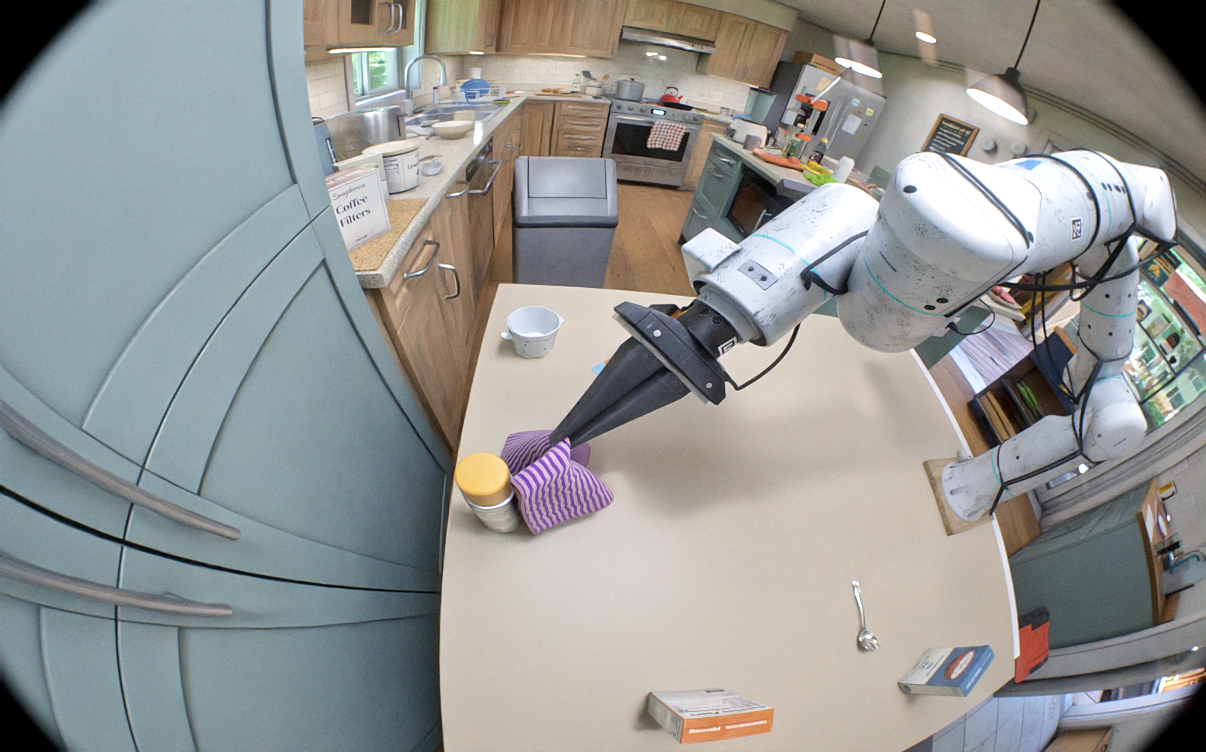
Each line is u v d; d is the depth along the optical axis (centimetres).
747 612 41.6
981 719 55.2
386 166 60.8
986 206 11.9
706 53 206.8
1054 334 112.9
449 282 101.1
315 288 37.7
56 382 6.5
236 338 24.0
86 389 9.0
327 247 37.6
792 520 51.2
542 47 193.7
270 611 22.8
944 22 58.1
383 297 56.1
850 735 27.1
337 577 37.8
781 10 146.9
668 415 60.9
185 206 14.6
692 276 34.8
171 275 15.5
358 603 41.2
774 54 193.9
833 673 35.0
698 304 31.7
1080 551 62.1
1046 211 11.2
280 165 24.1
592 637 38.1
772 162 131.2
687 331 30.7
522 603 40.0
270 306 28.6
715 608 41.8
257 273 25.5
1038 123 81.5
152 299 14.1
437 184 72.7
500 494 31.8
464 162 86.3
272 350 30.5
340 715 25.0
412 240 60.1
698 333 30.5
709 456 56.9
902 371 78.3
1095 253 18.3
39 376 5.2
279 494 30.5
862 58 84.3
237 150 17.3
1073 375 32.9
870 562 47.0
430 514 88.3
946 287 16.5
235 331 23.8
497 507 33.8
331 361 43.7
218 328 21.5
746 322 29.9
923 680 28.8
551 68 232.2
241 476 24.9
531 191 112.9
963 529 49.9
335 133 72.5
